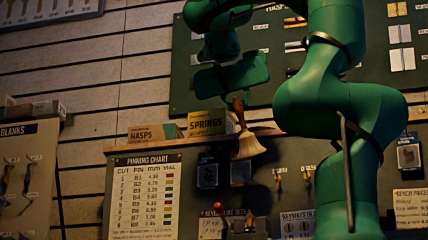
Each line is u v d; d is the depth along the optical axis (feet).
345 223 4.075
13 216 7.346
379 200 6.633
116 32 8.866
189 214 7.038
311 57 4.666
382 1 8.057
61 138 8.484
